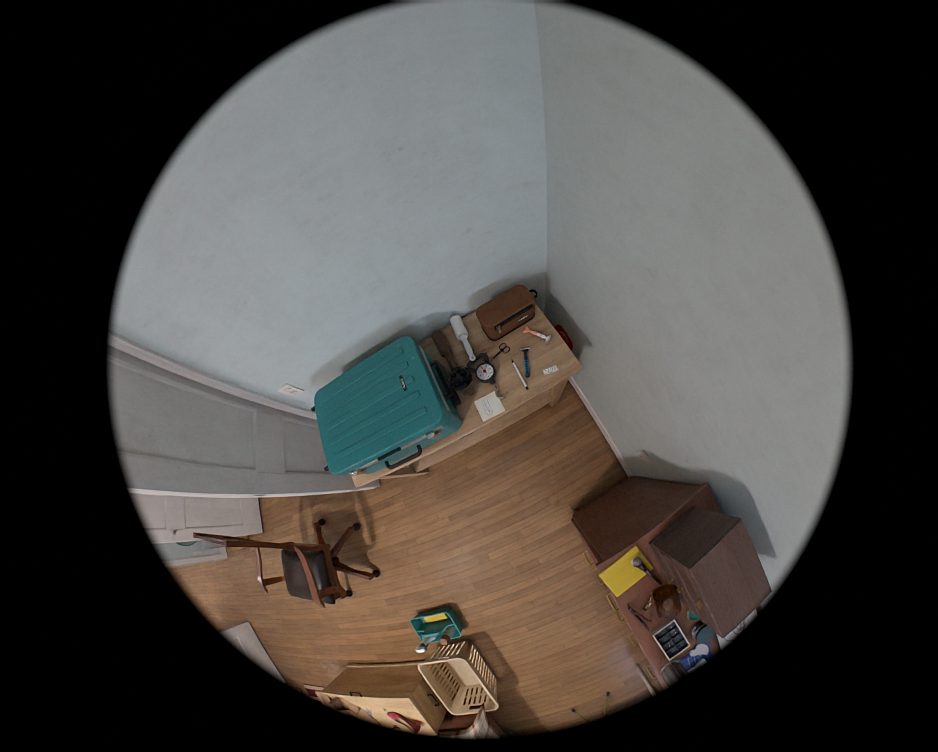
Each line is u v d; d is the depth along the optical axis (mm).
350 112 316
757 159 150
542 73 357
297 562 1047
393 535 1495
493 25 233
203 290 413
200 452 535
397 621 1219
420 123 404
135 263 225
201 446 547
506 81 366
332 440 780
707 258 344
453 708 709
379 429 765
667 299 515
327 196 452
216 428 639
